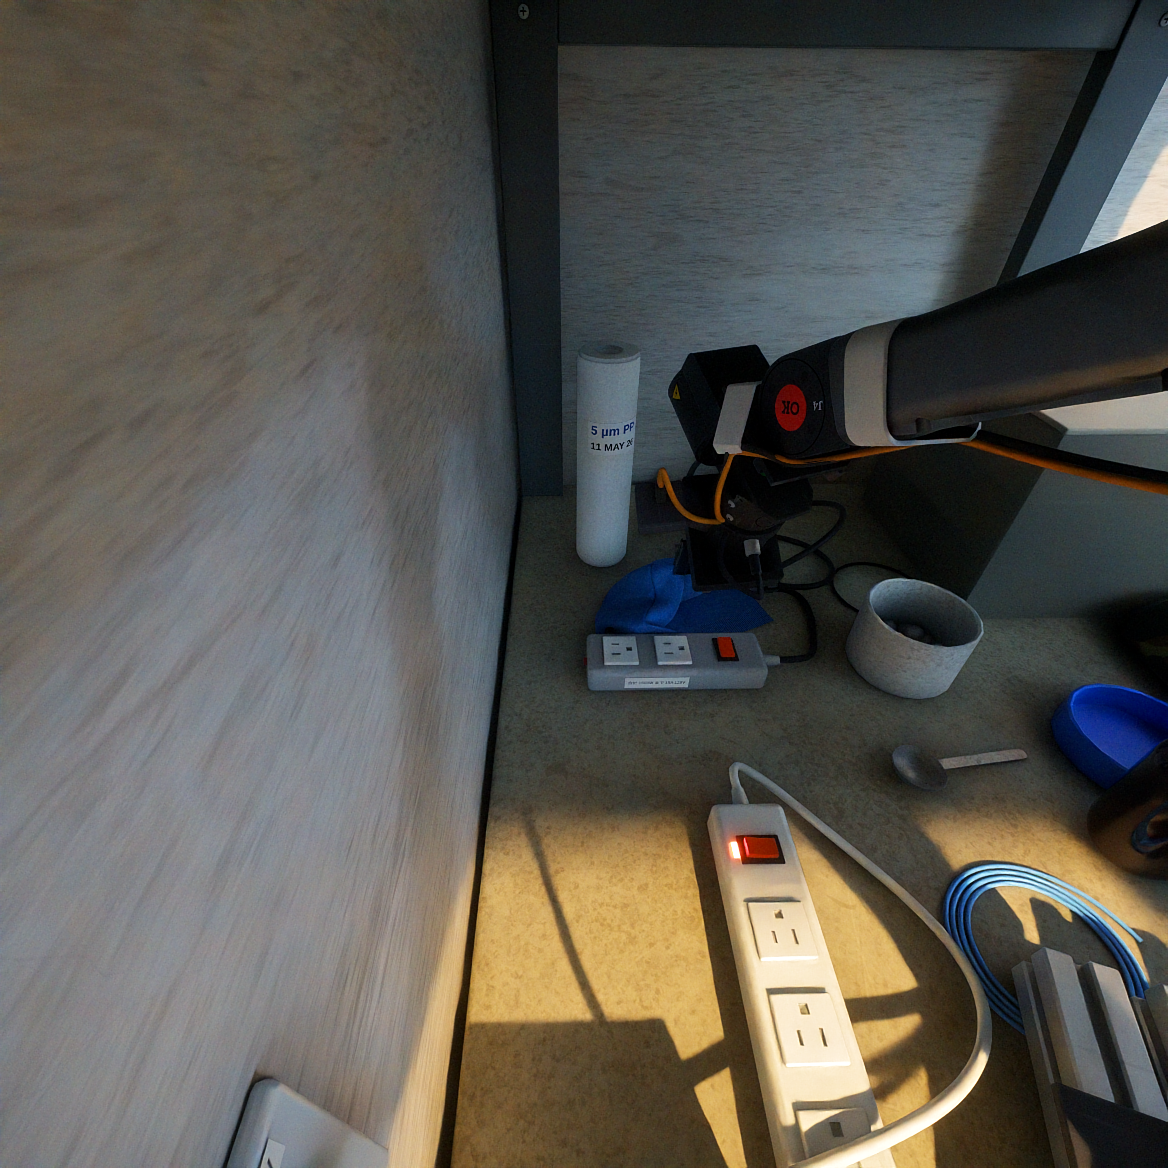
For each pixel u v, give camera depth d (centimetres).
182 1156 10.4
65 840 8.1
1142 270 17.1
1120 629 59.2
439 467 32.0
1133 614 58.7
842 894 40.3
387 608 22.6
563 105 59.7
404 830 24.6
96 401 8.6
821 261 69.5
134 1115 9.3
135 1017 9.3
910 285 71.4
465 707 39.6
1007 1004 35.2
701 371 38.9
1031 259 63.8
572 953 37.4
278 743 14.0
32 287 7.6
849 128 61.4
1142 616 57.7
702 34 51.8
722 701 53.5
